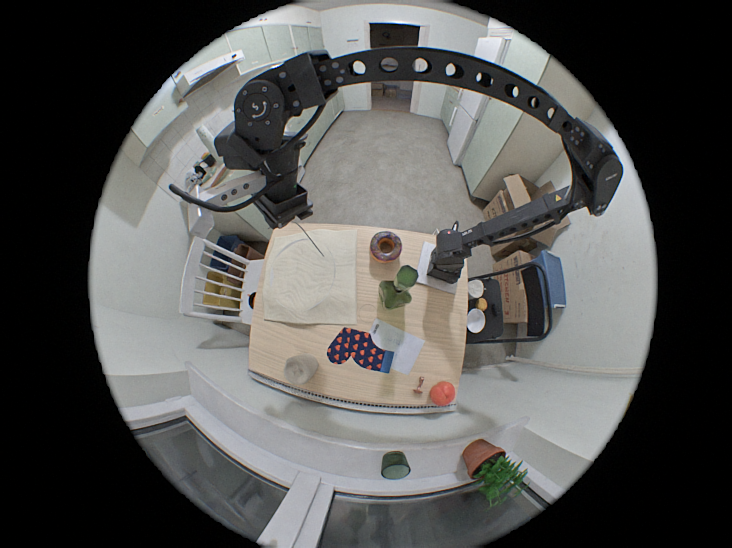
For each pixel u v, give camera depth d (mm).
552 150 453
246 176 146
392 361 471
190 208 98
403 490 178
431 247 547
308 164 1664
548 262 667
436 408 452
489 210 1327
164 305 512
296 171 180
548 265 661
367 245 564
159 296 465
